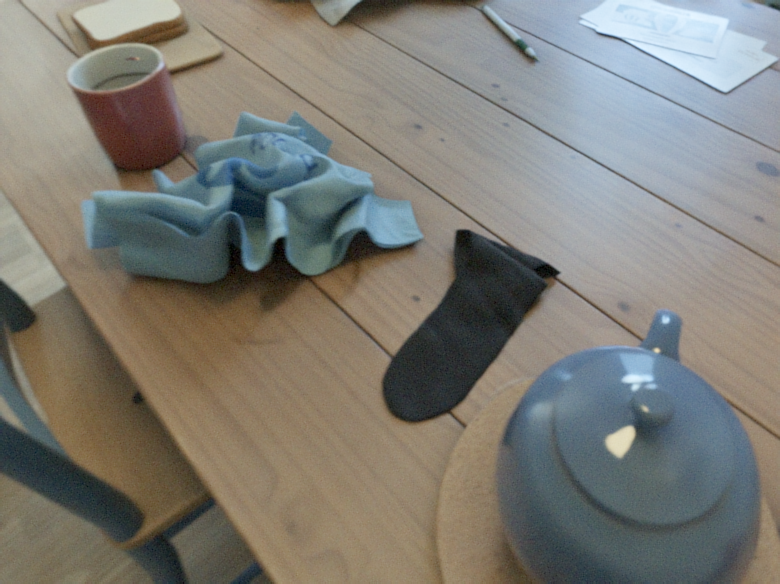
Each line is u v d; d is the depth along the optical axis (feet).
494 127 2.232
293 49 2.603
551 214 1.922
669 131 2.220
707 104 2.338
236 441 1.406
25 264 4.890
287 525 1.281
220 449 1.393
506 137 2.192
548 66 2.520
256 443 1.403
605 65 2.527
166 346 1.581
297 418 1.446
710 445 0.972
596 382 1.047
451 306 1.654
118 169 2.061
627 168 2.077
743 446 1.027
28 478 1.691
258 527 1.278
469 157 2.113
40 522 3.542
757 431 1.429
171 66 2.459
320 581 1.209
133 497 2.212
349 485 1.339
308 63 2.527
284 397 1.483
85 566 3.384
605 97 2.367
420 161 2.097
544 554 0.979
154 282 1.727
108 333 1.608
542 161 2.101
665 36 2.671
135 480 2.254
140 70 2.085
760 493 0.999
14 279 4.783
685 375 1.073
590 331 1.620
